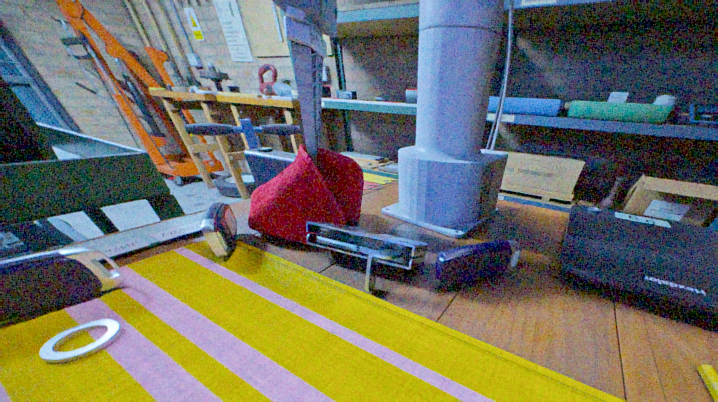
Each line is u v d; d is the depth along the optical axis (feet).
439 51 0.704
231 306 0.565
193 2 6.770
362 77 5.735
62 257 0.506
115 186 0.908
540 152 4.427
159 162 8.968
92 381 0.407
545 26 3.866
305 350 0.478
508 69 1.138
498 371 0.462
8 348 0.448
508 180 4.371
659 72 3.658
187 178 9.852
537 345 0.525
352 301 0.600
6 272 0.459
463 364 0.470
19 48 6.862
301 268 0.703
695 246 0.832
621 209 4.099
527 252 0.863
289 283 0.644
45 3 6.952
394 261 0.671
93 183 0.863
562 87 4.239
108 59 8.139
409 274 0.717
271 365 0.448
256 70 7.024
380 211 1.111
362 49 5.400
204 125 2.539
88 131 8.294
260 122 8.082
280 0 0.554
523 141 4.934
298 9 0.566
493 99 3.755
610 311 0.628
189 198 8.081
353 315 0.561
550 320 0.590
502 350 0.502
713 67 3.410
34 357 0.437
